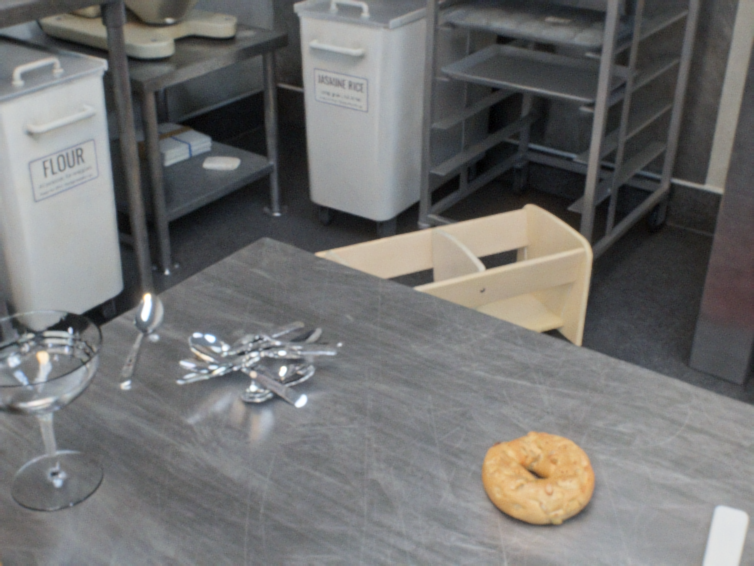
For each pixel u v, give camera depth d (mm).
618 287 2830
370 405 878
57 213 2299
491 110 3434
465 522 747
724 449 828
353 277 1088
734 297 2316
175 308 1025
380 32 2665
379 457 814
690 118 3025
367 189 2927
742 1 2799
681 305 2743
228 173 3087
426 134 2754
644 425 856
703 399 891
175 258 2961
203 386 901
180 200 2902
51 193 2265
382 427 850
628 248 3051
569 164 3244
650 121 2816
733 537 715
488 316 1017
